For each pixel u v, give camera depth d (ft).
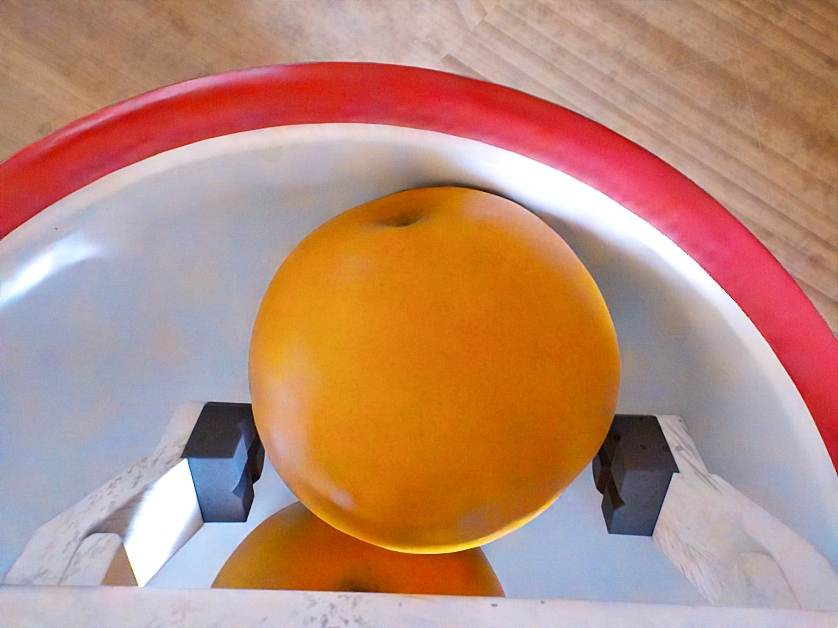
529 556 0.584
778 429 0.381
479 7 0.602
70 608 0.261
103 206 0.361
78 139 0.338
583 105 0.603
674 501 0.370
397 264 0.315
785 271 0.356
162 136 0.342
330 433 0.312
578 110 0.602
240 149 0.357
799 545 0.321
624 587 0.551
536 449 0.316
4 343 0.411
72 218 0.356
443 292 0.306
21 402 0.461
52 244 0.367
